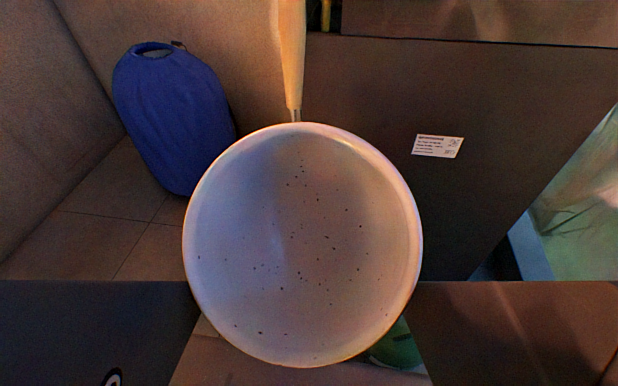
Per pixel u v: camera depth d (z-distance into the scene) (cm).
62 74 108.4
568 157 44.3
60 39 106.3
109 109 130.8
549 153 44.3
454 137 44.8
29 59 97.1
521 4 31.6
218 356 25.7
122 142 138.7
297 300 14.7
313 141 11.9
